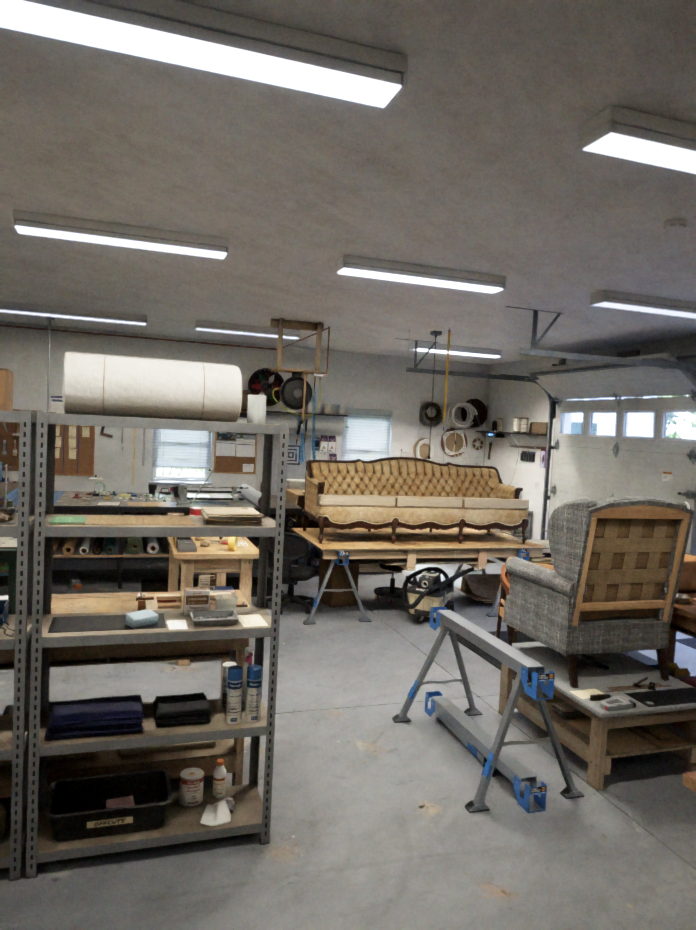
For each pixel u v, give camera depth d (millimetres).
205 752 3361
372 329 7912
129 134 2787
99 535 2686
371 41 2027
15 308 7316
